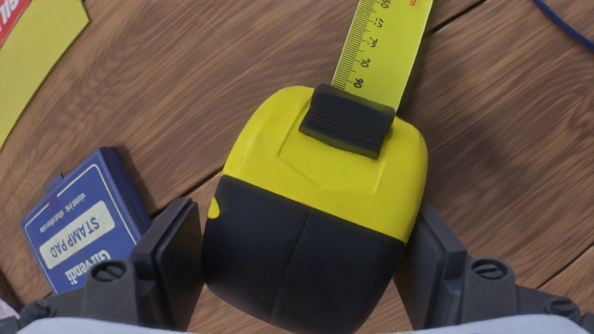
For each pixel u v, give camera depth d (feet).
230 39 0.579
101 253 0.610
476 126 0.525
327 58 0.556
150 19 0.602
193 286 0.340
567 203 0.503
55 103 0.664
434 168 0.543
